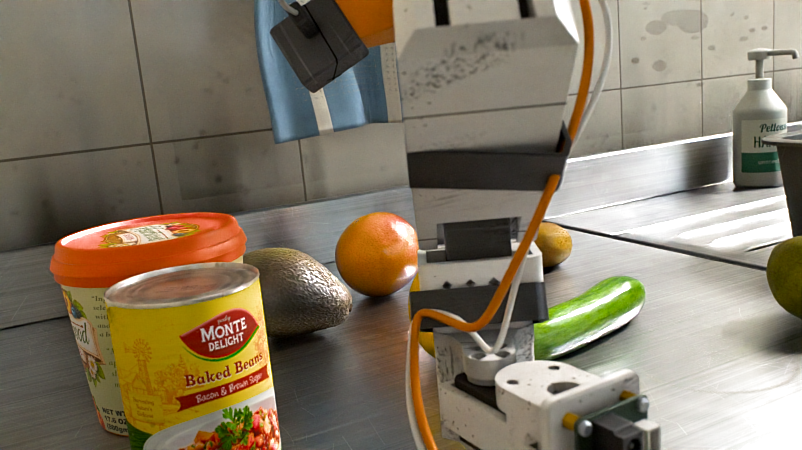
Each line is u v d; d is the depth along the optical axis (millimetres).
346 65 370
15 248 683
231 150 760
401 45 213
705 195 995
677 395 423
